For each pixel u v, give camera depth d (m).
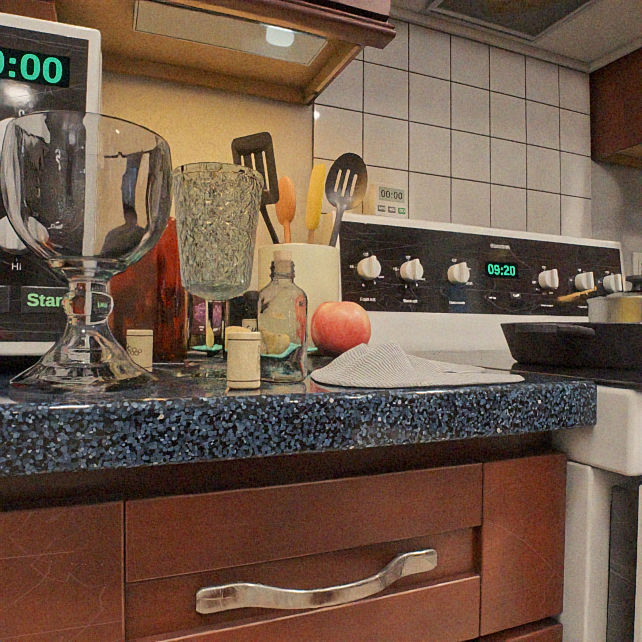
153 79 0.931
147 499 0.322
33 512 0.297
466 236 1.065
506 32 1.171
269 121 1.013
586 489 0.442
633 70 1.224
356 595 0.350
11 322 0.417
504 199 1.221
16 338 0.418
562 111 1.295
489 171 1.205
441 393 0.371
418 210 1.131
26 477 0.314
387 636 0.385
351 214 0.974
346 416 0.342
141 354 0.456
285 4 0.679
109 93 0.903
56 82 0.430
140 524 0.320
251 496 0.346
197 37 0.781
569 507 0.458
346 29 0.727
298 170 1.035
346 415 0.342
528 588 0.436
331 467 0.391
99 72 0.459
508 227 1.224
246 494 0.345
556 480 0.448
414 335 0.997
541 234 1.150
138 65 0.910
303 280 0.784
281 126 1.022
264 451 0.321
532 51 1.243
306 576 0.369
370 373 0.380
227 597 0.340
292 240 1.029
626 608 0.424
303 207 1.039
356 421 0.345
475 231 1.078
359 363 0.392
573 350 0.557
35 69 0.424
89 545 0.308
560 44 1.230
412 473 0.393
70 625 0.303
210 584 0.344
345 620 0.372
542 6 1.070
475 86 1.193
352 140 1.072
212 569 0.337
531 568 0.437
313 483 0.363
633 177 1.403
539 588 0.441
